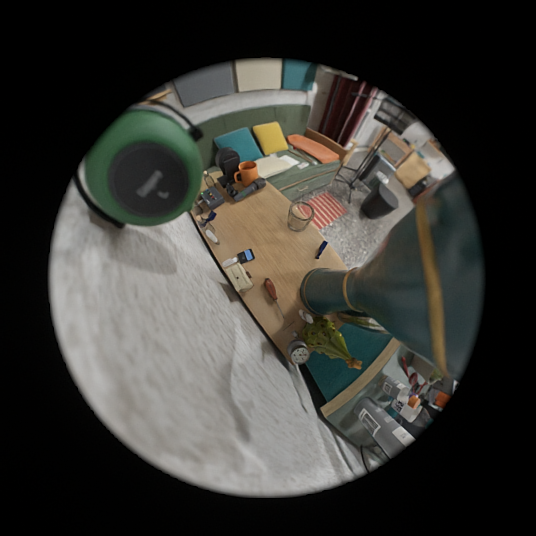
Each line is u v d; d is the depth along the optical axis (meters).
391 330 0.077
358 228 1.223
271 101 0.526
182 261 0.176
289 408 0.138
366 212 1.192
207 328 0.134
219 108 0.451
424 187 1.047
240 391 0.098
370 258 0.119
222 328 0.169
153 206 0.061
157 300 0.085
